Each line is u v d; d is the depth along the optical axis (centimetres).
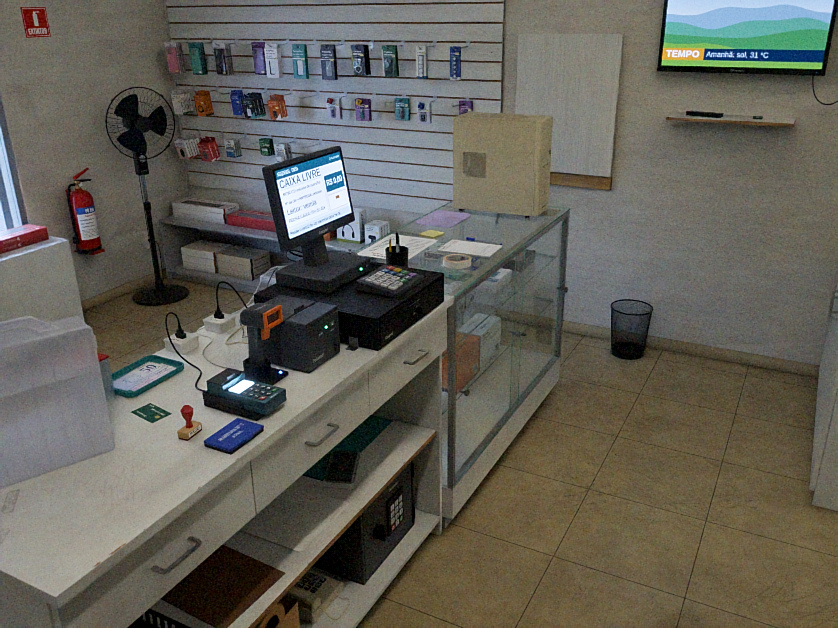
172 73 502.5
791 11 335.8
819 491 291.3
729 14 347.4
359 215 464.1
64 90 453.0
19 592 128.4
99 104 476.4
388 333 207.9
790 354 395.4
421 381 259.2
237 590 192.1
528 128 315.7
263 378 188.9
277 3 464.5
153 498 145.8
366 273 235.2
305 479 237.0
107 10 470.0
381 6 433.3
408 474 260.5
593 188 414.0
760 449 331.0
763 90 359.2
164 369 196.4
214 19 490.6
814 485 291.6
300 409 177.0
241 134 512.8
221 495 158.3
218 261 527.0
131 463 157.0
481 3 407.2
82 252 469.6
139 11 491.3
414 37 430.4
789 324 390.5
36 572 127.1
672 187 394.2
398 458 247.3
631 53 381.0
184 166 549.2
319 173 223.5
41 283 421.6
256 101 479.4
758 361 403.7
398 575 261.1
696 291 407.1
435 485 272.6
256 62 482.0
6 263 401.0
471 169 333.3
